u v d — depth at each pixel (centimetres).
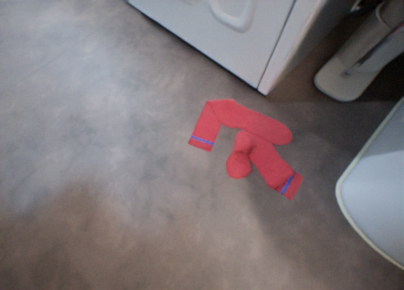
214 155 33.9
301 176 30.6
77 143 38.0
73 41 51.5
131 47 48.0
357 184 25.9
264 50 26.6
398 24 25.7
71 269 28.8
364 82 35.6
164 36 48.3
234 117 36.3
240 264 26.8
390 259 25.0
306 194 29.6
